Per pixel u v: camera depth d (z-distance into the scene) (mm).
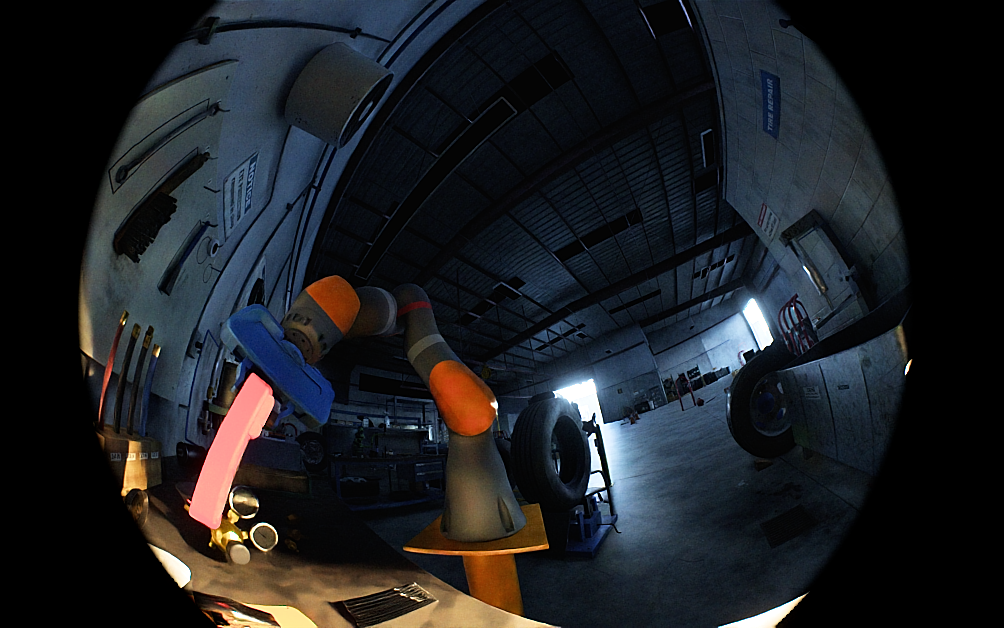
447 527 414
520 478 1355
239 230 624
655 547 728
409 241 8615
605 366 20088
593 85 3965
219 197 355
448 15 1028
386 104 2457
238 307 903
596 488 2396
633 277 12084
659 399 15326
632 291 14268
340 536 239
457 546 335
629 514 1344
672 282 13460
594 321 18291
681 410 7374
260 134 404
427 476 2539
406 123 4783
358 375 16181
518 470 1382
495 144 5645
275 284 1846
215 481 59
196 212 238
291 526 205
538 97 4424
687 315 19704
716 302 17499
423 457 2627
